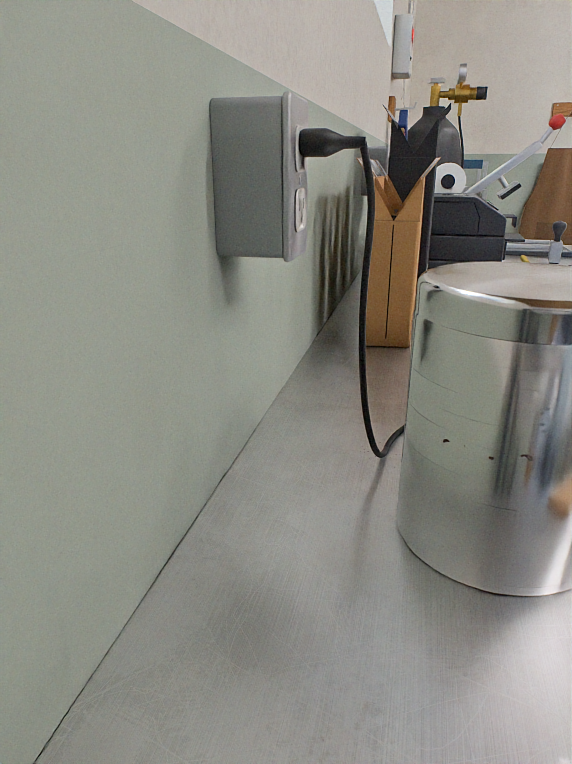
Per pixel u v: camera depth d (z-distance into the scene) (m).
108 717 0.244
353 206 1.087
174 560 0.341
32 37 0.191
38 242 0.204
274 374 0.574
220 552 0.348
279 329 0.578
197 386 0.369
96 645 0.269
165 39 0.285
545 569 0.304
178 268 0.324
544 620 0.295
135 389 0.285
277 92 0.495
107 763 0.225
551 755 0.227
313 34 0.616
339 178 0.885
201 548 0.352
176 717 0.244
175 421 0.338
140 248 0.278
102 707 0.248
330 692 0.255
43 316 0.210
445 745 0.232
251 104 0.341
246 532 0.367
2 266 0.187
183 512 0.363
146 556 0.315
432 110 1.951
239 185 0.360
